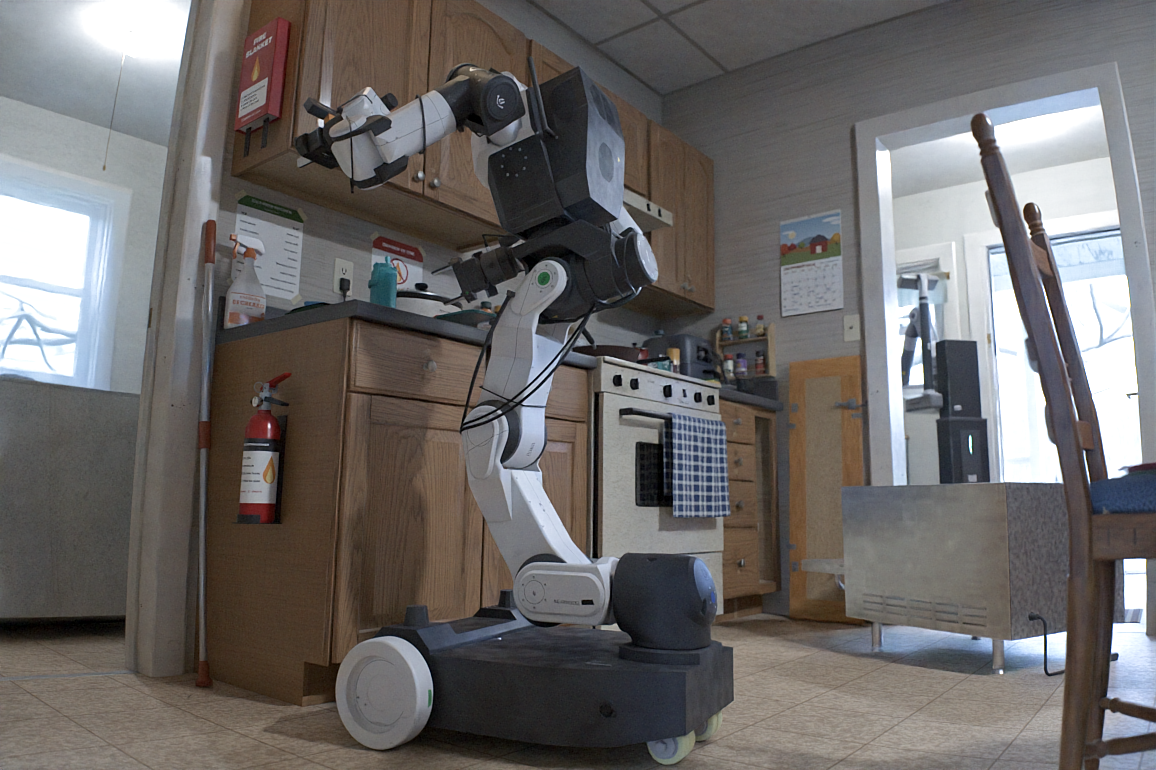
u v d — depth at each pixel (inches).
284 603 74.98
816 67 148.86
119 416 110.41
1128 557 37.87
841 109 144.76
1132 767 50.45
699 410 118.99
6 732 54.70
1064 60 122.05
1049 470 320.13
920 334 173.18
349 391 74.29
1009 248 43.11
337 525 72.06
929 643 109.06
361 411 74.19
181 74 94.14
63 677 74.99
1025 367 270.34
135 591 82.96
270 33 88.12
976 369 170.26
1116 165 115.48
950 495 93.17
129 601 84.48
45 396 102.52
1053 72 123.01
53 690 69.19
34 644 90.24
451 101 64.97
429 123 64.31
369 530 74.03
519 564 66.89
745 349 149.91
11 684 69.26
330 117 76.25
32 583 94.07
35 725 57.34
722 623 127.50
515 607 76.09
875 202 138.18
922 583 95.65
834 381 137.23
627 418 104.38
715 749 60.84
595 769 55.92
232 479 83.35
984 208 197.35
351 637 71.23
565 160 68.70
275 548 77.01
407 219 109.16
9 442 96.82
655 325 160.11
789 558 139.51
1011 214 43.19
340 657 70.17
